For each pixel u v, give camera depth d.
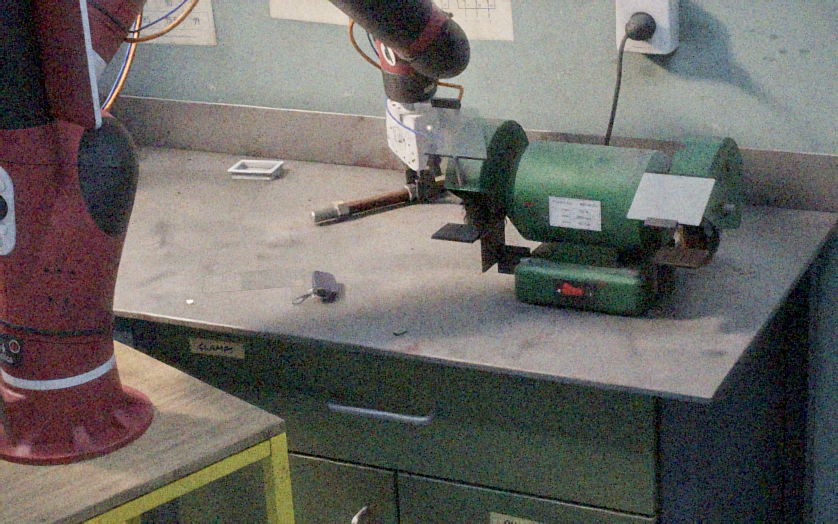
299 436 2.333
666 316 2.227
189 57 2.994
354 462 2.316
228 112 2.957
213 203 2.748
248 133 2.955
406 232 2.573
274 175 2.852
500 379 2.156
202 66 2.989
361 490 2.319
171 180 2.870
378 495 2.309
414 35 2.319
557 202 2.220
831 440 2.715
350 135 2.865
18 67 1.917
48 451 2.035
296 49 2.892
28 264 1.987
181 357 2.375
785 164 2.549
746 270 2.356
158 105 3.018
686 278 2.342
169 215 2.707
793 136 2.564
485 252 2.262
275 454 2.102
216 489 2.434
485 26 2.721
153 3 2.985
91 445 2.036
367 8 2.262
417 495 2.280
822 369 2.678
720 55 2.569
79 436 2.040
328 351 2.259
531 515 2.210
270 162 2.880
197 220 2.677
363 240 2.552
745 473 2.500
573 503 2.179
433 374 2.199
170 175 2.895
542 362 2.118
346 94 2.880
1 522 1.903
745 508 2.523
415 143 2.584
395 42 2.323
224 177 2.868
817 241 2.441
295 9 2.864
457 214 2.633
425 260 2.462
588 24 2.644
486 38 2.728
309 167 2.892
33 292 1.993
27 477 1.998
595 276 2.231
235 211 2.706
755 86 2.563
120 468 2.005
